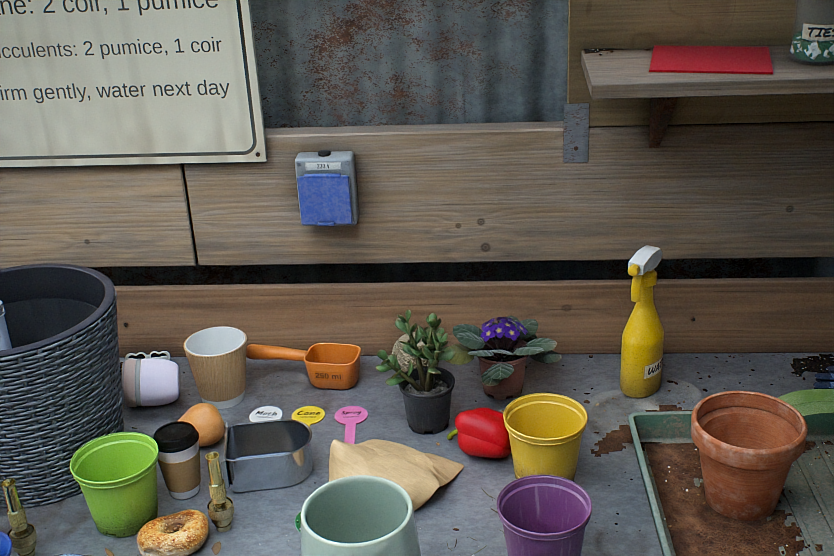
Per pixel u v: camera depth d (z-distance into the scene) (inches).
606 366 71.75
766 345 72.08
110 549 56.86
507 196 69.72
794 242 69.84
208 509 57.01
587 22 64.43
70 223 72.65
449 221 70.77
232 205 71.28
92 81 67.48
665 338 72.34
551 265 76.58
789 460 53.66
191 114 68.02
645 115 66.74
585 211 69.83
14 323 65.56
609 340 72.69
